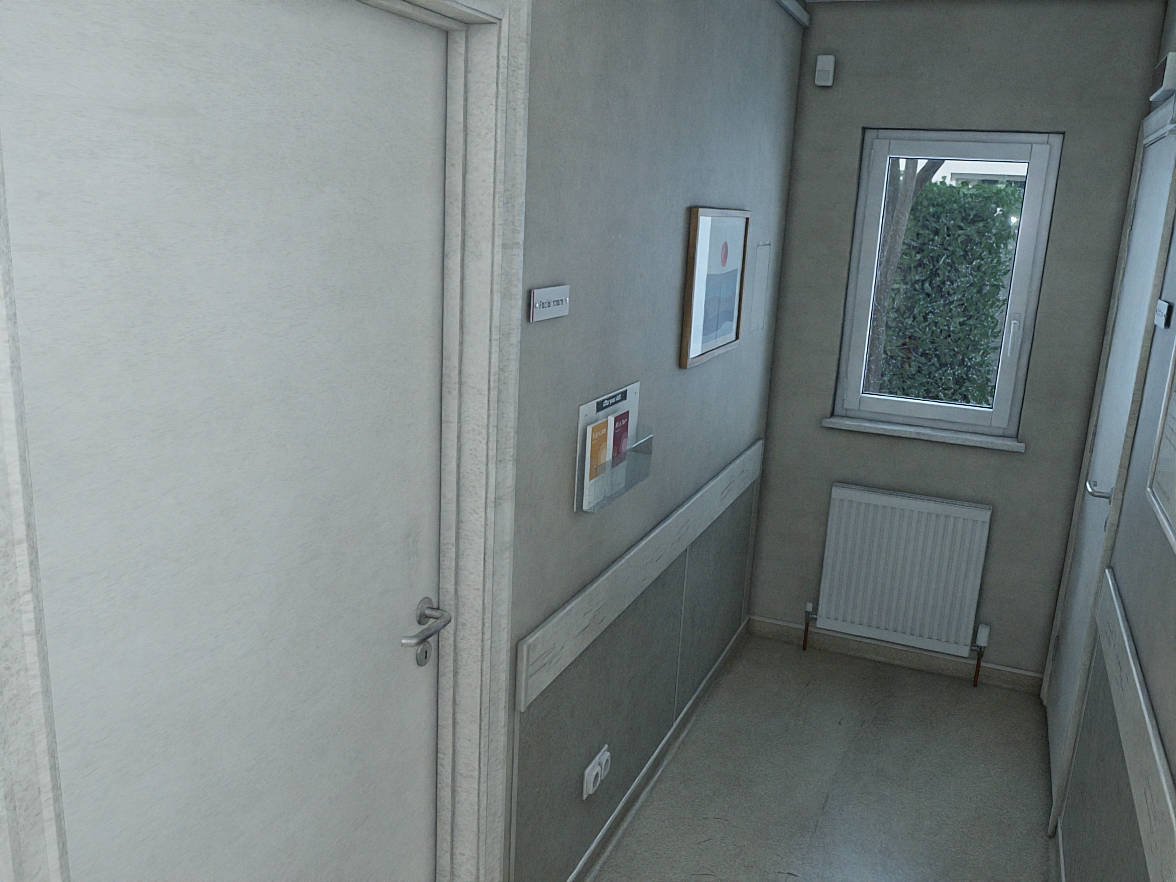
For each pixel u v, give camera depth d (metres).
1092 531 3.149
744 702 3.652
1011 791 3.156
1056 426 3.613
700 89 2.622
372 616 1.652
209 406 1.236
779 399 4.000
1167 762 1.681
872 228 3.773
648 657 2.915
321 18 1.325
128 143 1.066
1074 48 3.342
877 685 3.833
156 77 1.088
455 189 1.661
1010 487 3.720
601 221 2.118
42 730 0.953
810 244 3.825
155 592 1.195
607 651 2.556
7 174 0.942
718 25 2.691
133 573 1.158
